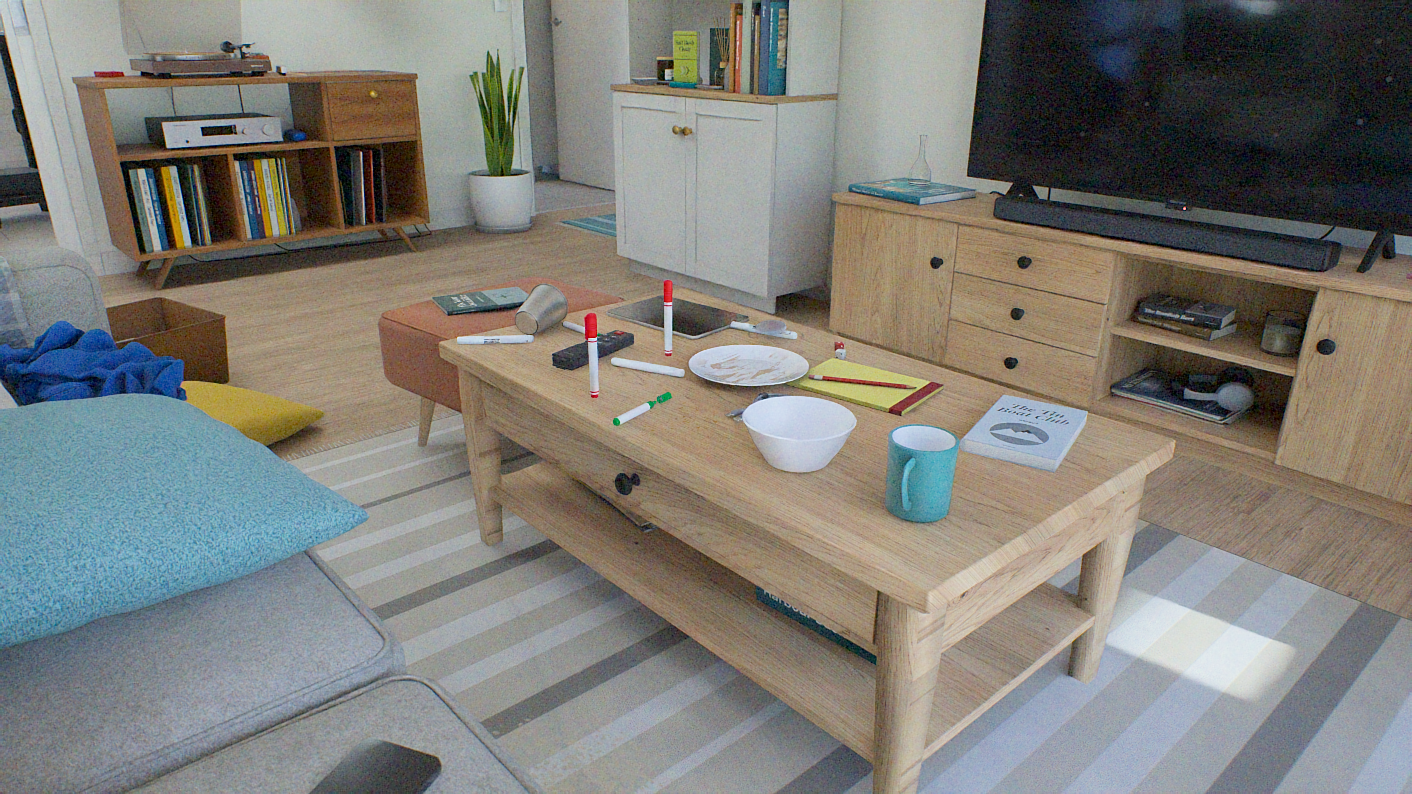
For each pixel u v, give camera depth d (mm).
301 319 3310
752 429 1207
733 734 1373
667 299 1626
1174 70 2259
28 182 4816
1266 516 2018
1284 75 2091
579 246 4447
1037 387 2524
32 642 841
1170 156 2313
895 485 1107
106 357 1401
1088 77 2417
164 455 943
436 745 734
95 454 915
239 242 3779
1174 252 2161
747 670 1317
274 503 938
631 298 3601
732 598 1472
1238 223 2445
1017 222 2472
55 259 1611
